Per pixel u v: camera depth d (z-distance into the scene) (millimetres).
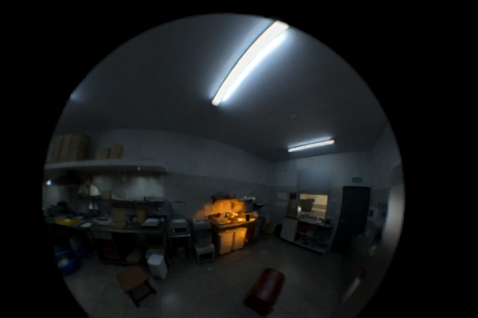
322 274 811
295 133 1350
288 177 2934
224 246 1892
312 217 2048
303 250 1786
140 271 700
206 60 326
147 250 1434
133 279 536
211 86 683
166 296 700
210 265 1583
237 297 859
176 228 1487
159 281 919
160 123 1304
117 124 848
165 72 367
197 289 965
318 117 713
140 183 1478
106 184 1033
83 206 646
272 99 767
